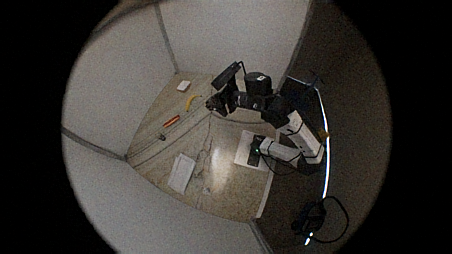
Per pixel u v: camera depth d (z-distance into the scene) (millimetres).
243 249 192
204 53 729
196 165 594
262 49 569
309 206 912
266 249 167
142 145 636
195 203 494
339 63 1077
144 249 64
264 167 575
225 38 568
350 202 436
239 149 624
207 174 572
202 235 243
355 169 616
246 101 314
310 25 864
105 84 295
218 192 528
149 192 395
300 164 309
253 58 662
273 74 725
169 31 536
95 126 285
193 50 715
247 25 437
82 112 165
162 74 794
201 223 334
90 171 133
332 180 1045
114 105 419
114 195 171
